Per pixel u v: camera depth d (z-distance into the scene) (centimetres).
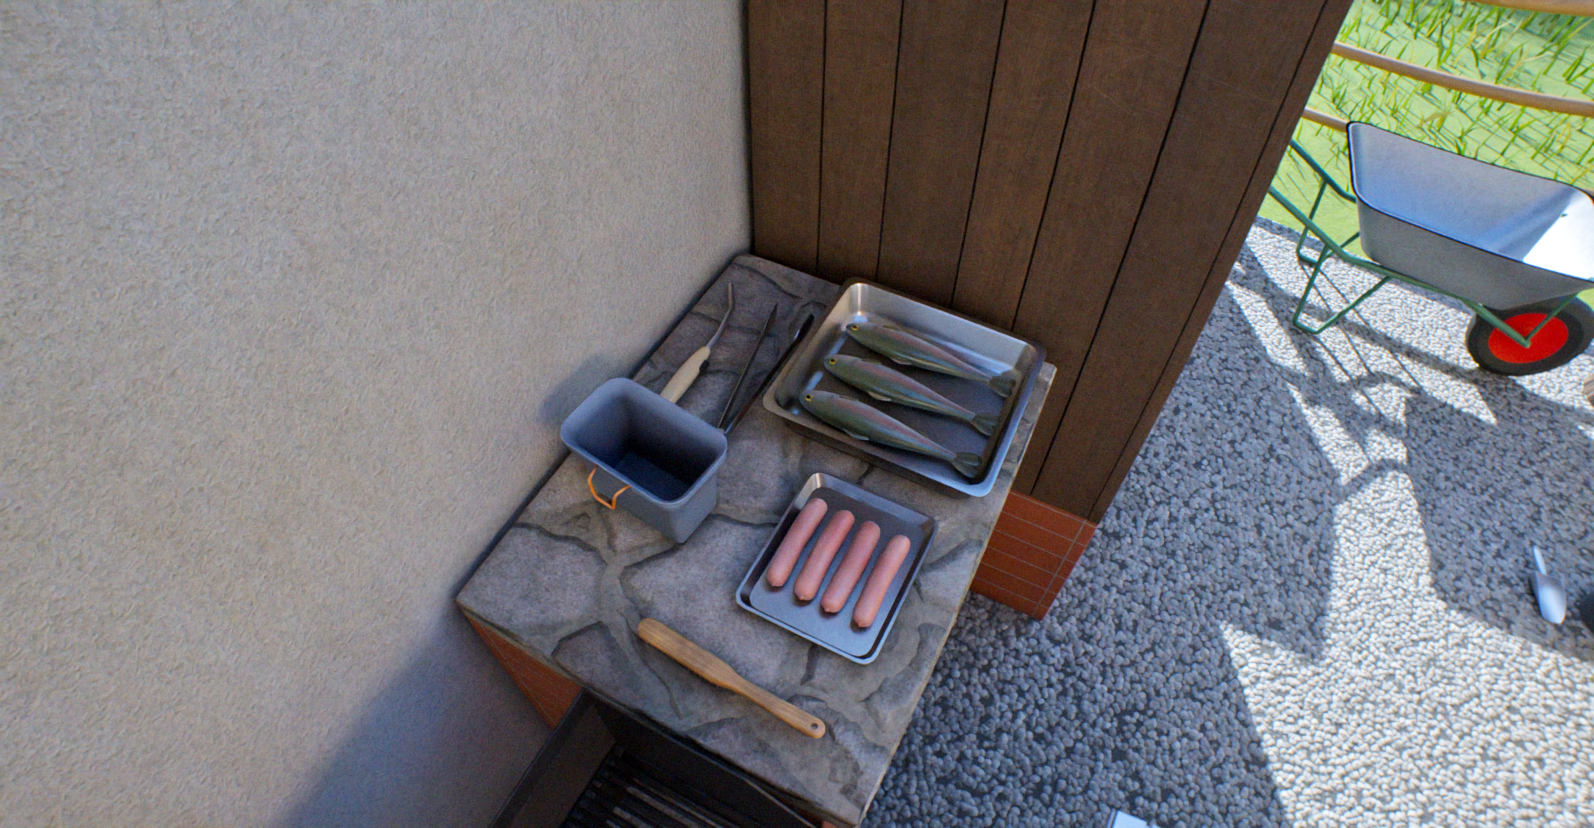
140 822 66.7
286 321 66.7
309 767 88.3
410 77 69.1
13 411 46.9
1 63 40.5
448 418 93.7
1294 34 80.5
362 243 71.9
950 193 123.0
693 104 117.3
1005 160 113.9
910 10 104.0
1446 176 241.1
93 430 52.3
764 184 140.3
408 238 77.3
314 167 63.4
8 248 43.6
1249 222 100.3
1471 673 180.7
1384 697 178.0
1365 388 246.3
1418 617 191.7
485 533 109.4
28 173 43.2
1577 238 214.9
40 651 53.5
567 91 90.7
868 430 118.7
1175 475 224.1
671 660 99.5
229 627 70.9
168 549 61.7
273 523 72.8
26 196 43.6
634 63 100.1
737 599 102.8
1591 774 164.4
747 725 94.3
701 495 106.4
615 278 116.8
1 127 41.4
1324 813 161.0
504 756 137.3
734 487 116.0
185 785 70.5
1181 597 199.4
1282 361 253.7
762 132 132.1
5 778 54.4
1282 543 208.7
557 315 107.0
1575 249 213.0
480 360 95.5
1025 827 164.4
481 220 86.4
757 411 124.7
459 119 77.1
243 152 56.3
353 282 72.7
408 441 88.4
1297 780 166.5
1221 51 86.6
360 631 90.6
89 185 46.5
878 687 97.3
